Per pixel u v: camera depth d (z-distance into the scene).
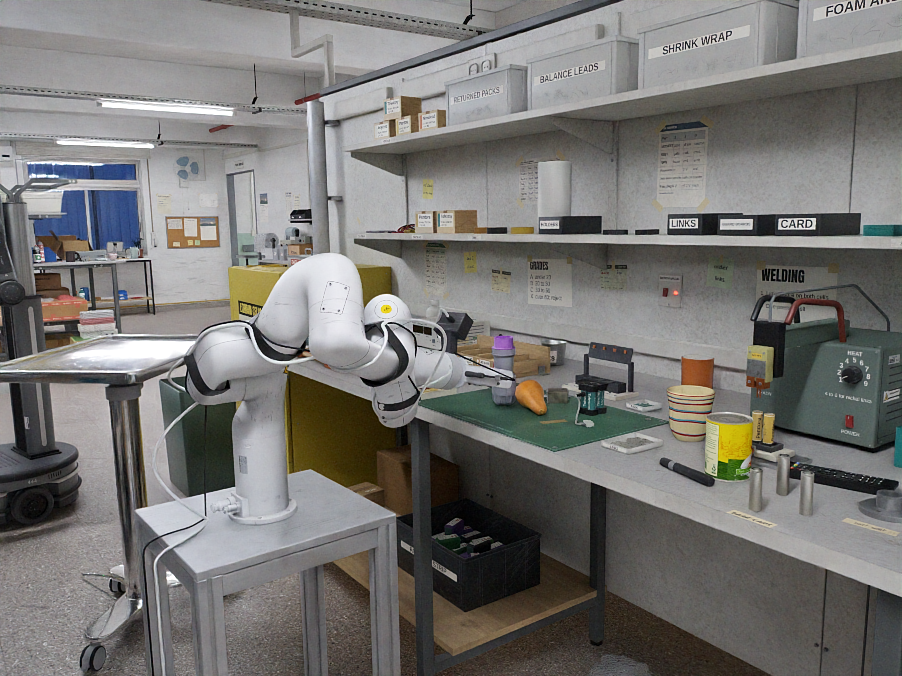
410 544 2.483
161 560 1.340
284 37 5.506
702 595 2.136
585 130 2.148
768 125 1.830
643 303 2.162
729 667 2.292
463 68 2.724
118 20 4.865
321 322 1.122
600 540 2.365
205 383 1.262
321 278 1.155
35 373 2.126
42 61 7.668
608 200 2.254
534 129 2.370
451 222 2.577
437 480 2.895
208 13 5.180
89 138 9.663
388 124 2.846
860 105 1.651
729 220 1.669
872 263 1.636
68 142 9.590
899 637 0.986
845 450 1.442
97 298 11.338
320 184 3.577
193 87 8.543
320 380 2.279
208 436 3.757
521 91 2.196
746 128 1.878
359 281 1.182
